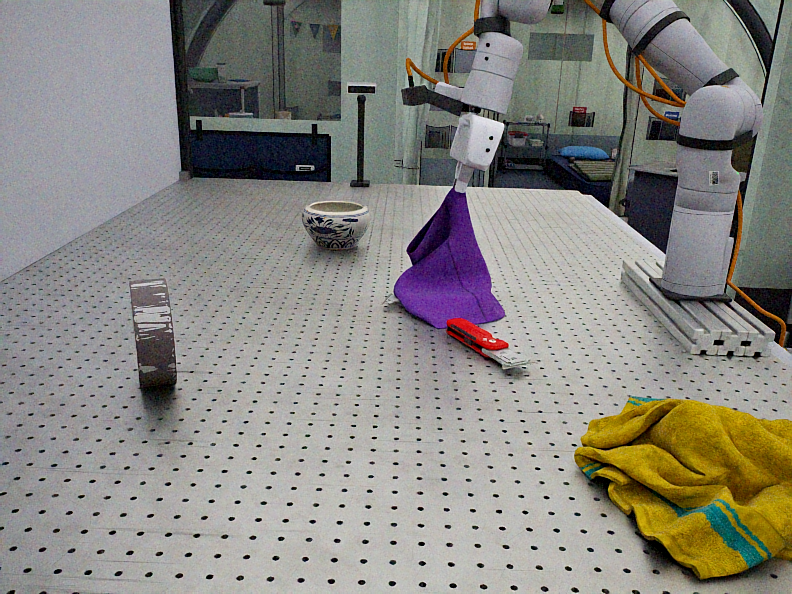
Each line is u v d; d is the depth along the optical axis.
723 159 1.074
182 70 2.146
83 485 0.691
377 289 1.282
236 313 1.145
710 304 1.139
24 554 0.596
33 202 1.356
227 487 0.696
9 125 1.264
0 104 1.234
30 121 1.335
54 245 1.444
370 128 2.441
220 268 1.371
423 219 1.823
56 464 0.725
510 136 7.559
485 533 0.642
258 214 1.817
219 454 0.751
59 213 1.460
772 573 0.604
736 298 2.648
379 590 0.570
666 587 0.584
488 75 1.068
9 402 0.843
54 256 1.411
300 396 0.881
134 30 1.825
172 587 0.566
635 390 0.927
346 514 0.661
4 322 1.078
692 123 1.095
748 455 0.667
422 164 5.714
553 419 0.846
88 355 0.975
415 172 2.415
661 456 0.699
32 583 0.565
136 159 1.870
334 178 2.501
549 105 7.690
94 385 0.891
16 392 0.867
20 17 1.288
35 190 1.361
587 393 0.914
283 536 0.629
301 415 0.836
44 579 0.570
